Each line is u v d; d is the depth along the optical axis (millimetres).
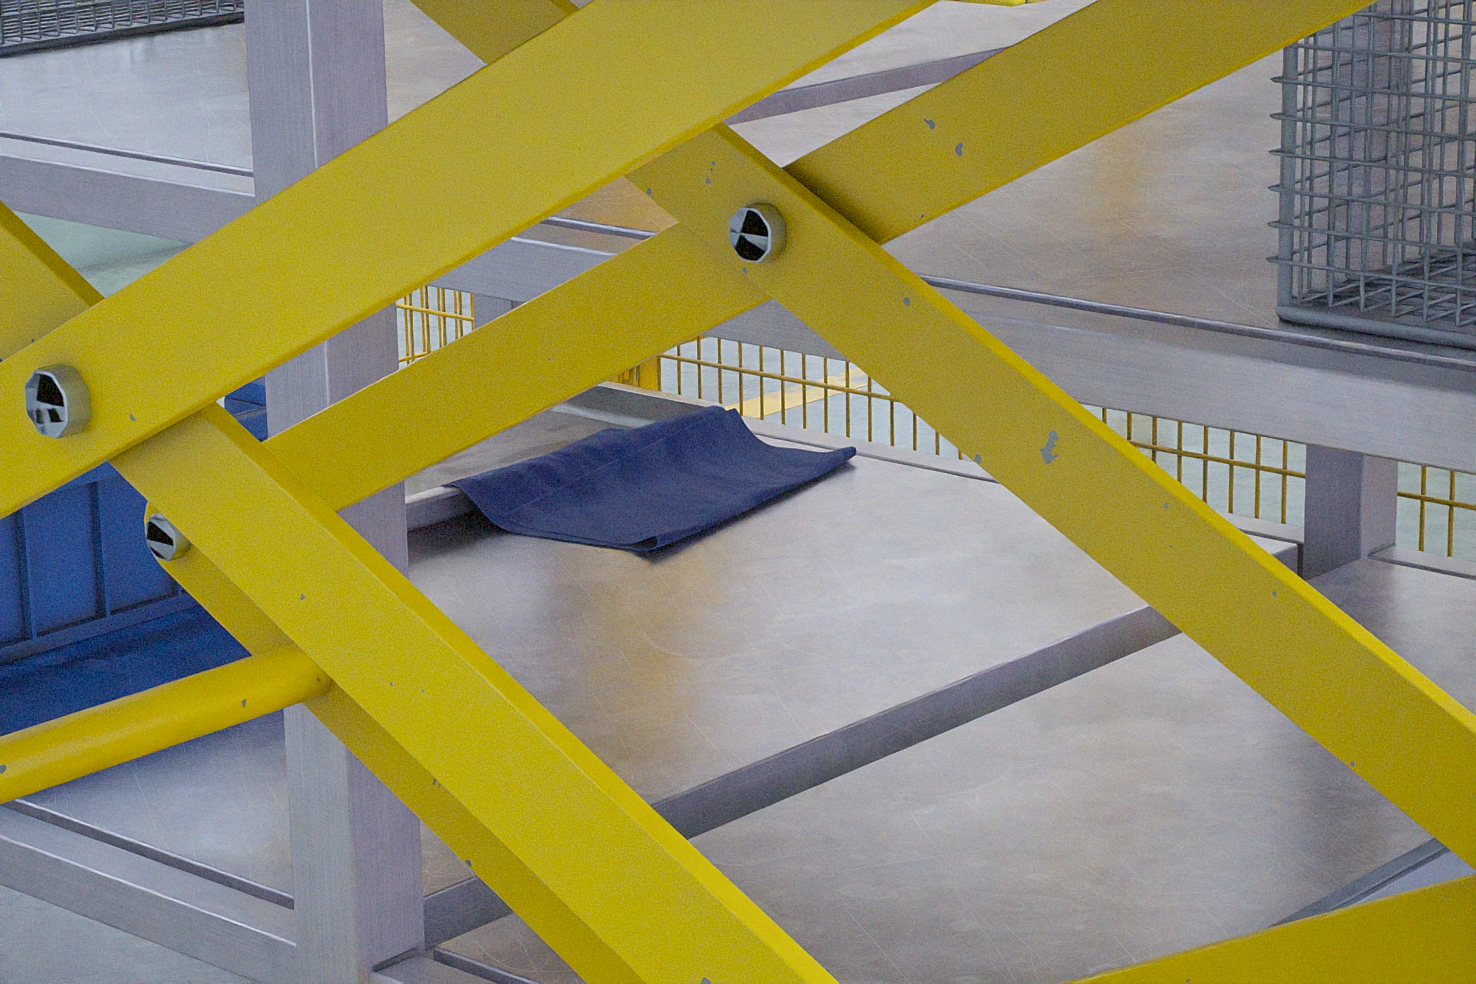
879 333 1153
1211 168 1623
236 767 1954
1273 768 1921
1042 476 1121
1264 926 1707
